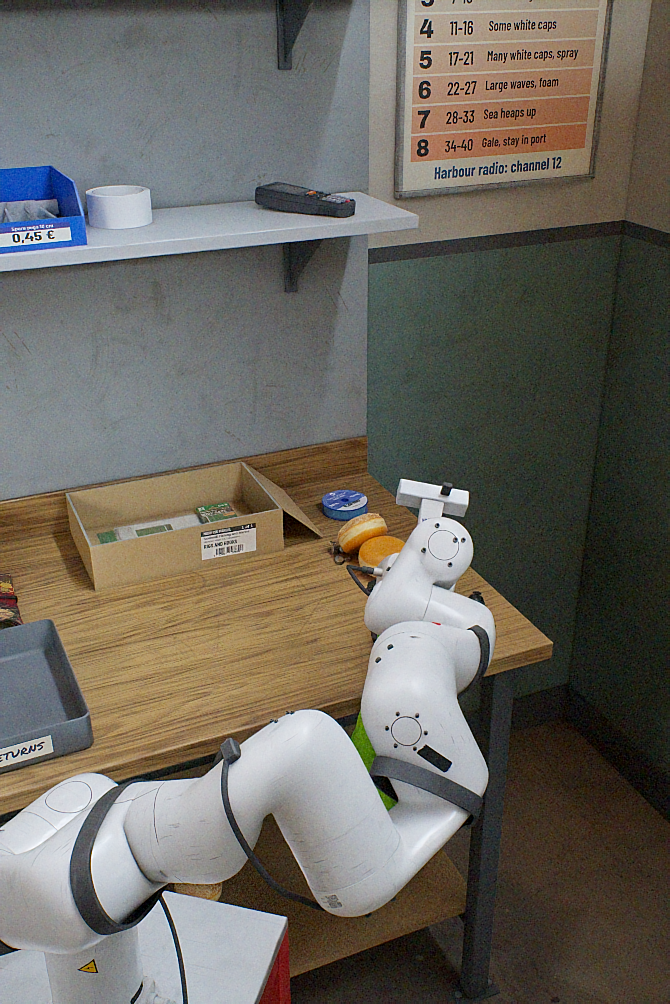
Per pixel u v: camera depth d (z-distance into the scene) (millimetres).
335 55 1770
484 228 2042
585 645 2606
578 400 2324
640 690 2427
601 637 2534
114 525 1939
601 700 2587
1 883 865
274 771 785
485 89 1910
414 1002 1999
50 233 1491
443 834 860
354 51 1780
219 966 1176
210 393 1941
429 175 1937
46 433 1846
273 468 2056
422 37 1821
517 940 2125
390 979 2045
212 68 1698
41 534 1918
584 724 2670
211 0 1655
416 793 882
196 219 1679
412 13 1797
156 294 1819
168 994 1145
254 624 1645
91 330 1800
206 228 1618
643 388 2211
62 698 1475
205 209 1751
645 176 2084
